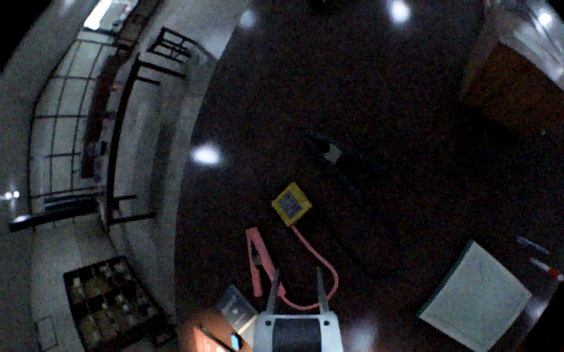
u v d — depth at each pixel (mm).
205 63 1559
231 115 491
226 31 1363
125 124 2765
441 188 320
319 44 345
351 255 428
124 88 1121
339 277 450
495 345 288
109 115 1386
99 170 1704
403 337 405
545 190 187
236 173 518
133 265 3354
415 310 384
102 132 1584
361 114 356
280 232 493
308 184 439
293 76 394
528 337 610
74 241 3219
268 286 544
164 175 2139
